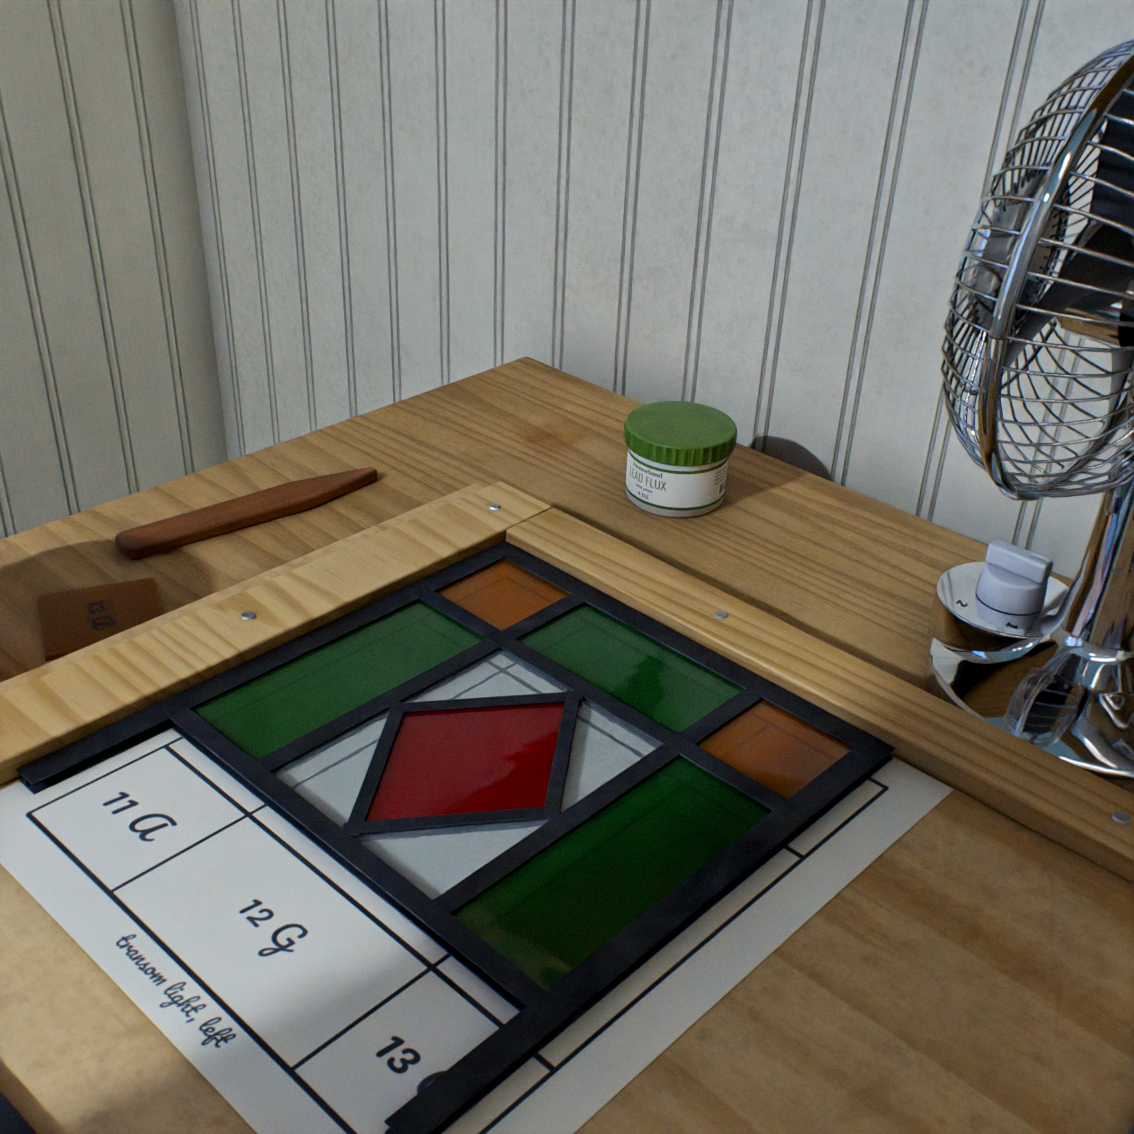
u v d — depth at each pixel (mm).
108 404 1296
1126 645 611
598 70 888
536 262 993
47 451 1268
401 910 490
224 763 556
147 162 1230
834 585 734
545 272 990
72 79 1153
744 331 880
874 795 557
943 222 756
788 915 497
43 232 1184
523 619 649
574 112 915
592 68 891
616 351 968
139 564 723
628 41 863
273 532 758
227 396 1378
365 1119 417
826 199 802
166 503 782
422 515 721
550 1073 434
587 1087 430
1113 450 735
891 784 563
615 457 858
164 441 1358
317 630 633
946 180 746
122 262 1249
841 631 695
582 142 920
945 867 523
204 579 713
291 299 1233
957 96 725
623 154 898
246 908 489
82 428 1285
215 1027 444
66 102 1156
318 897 495
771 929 491
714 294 887
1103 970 482
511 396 933
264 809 534
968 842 536
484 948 469
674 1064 439
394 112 1043
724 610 652
